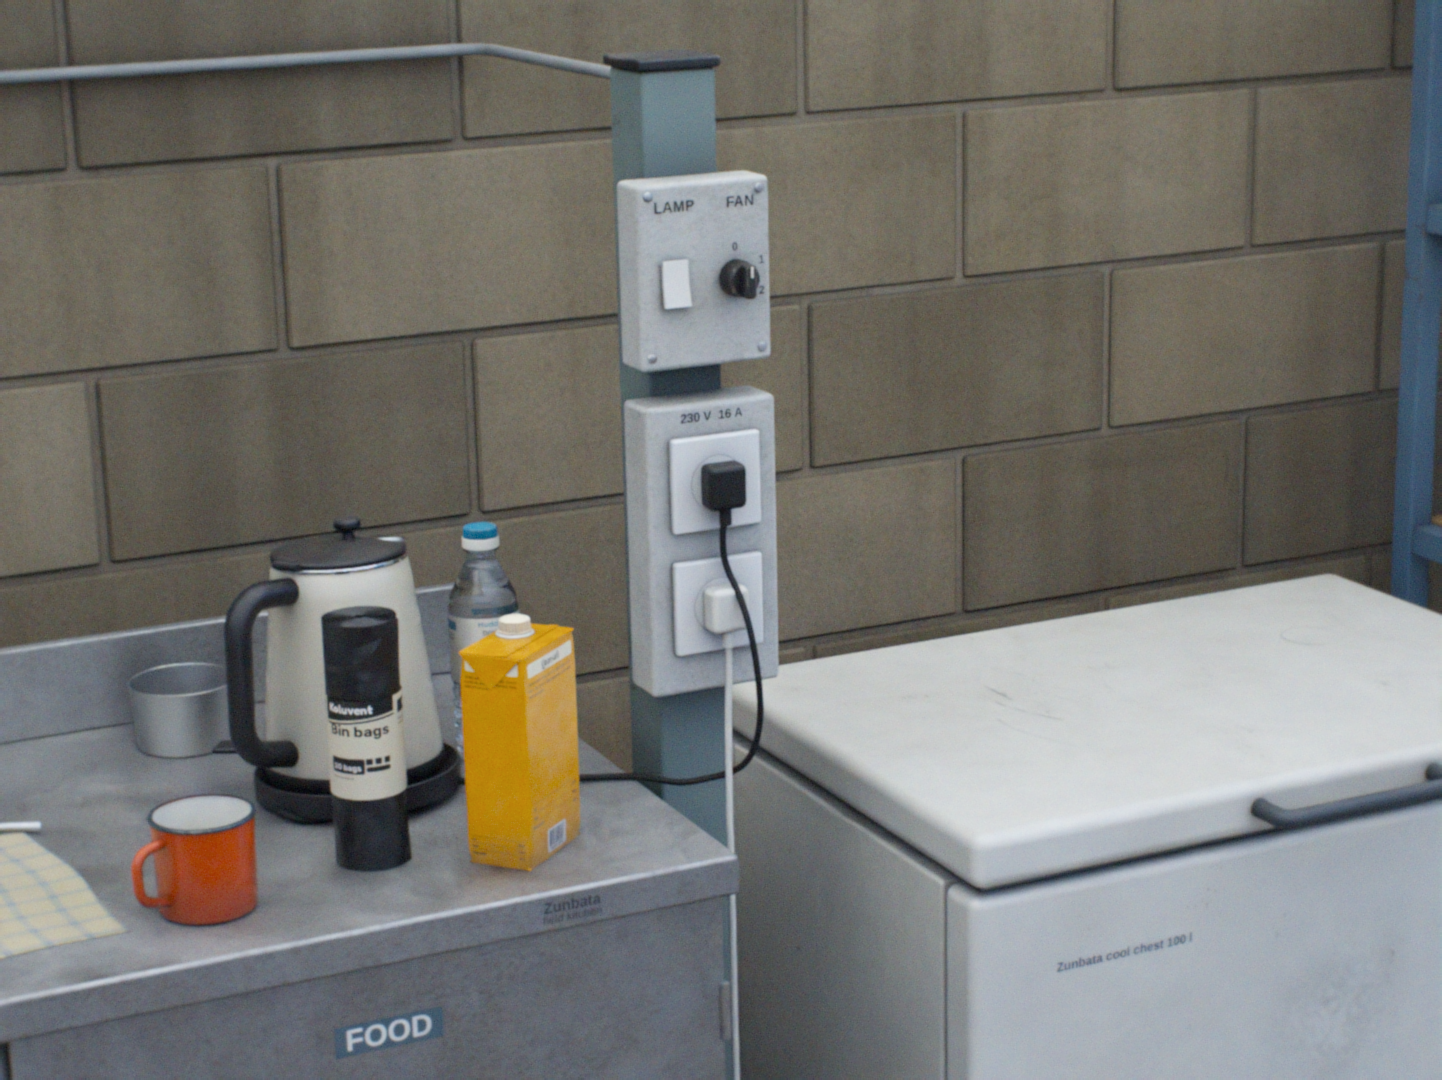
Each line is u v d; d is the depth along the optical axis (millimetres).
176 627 2644
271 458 2857
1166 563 3378
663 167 2369
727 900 2564
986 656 2923
